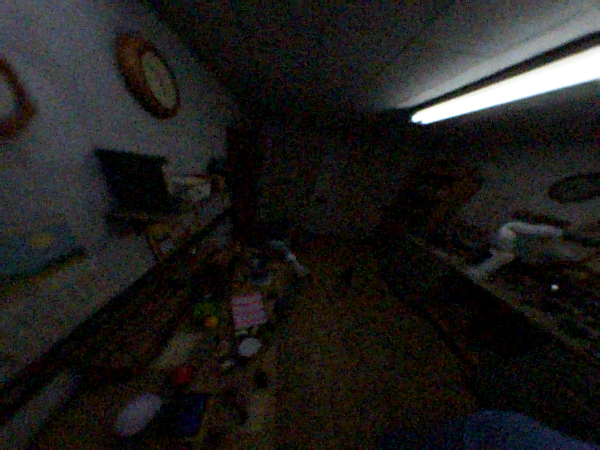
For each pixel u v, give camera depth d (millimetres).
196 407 558
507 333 1504
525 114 1027
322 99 1261
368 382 1231
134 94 582
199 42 780
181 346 728
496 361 1379
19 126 324
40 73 372
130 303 699
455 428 652
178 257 1004
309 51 730
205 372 656
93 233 534
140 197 583
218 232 1653
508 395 1060
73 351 534
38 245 411
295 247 2960
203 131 1073
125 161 512
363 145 2529
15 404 422
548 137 1375
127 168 524
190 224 1079
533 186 1522
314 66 839
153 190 568
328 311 1774
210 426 531
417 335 1650
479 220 1890
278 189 3016
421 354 1478
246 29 652
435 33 547
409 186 2777
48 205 420
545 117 1029
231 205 1924
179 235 980
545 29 482
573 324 958
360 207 3171
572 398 848
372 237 3420
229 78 1127
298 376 1207
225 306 943
